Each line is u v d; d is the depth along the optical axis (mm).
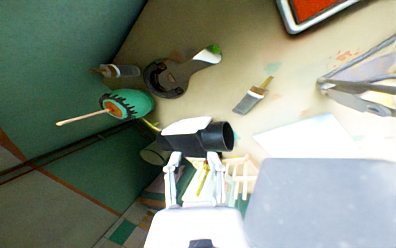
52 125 429
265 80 173
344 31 122
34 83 211
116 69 193
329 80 124
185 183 999
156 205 917
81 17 149
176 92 234
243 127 236
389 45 118
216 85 202
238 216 70
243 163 283
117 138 1265
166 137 221
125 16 176
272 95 182
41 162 837
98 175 1023
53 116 366
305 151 211
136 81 256
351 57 131
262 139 227
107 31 185
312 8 112
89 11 147
